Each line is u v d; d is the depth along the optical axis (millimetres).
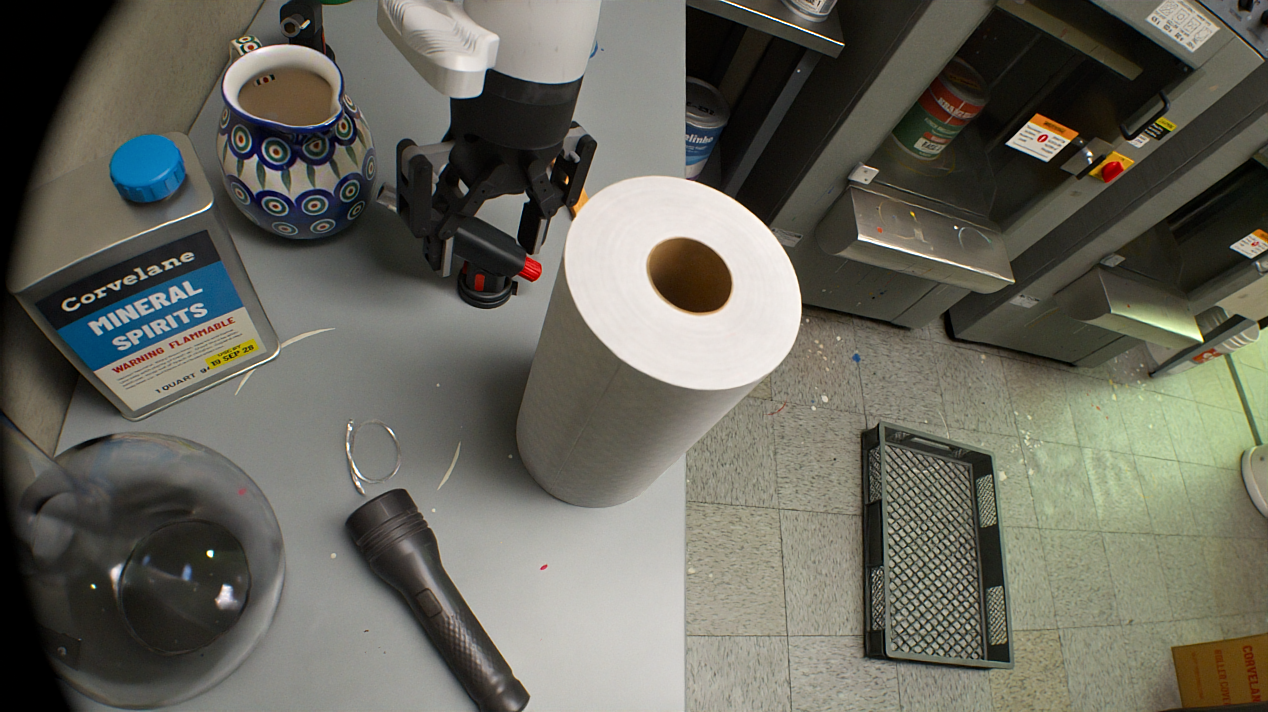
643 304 285
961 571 1677
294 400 423
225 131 379
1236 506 2340
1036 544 1829
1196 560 2100
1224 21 936
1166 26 967
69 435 354
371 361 454
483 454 458
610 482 410
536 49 314
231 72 369
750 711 1328
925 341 2002
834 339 1859
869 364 1870
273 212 415
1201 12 930
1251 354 2939
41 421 333
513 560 436
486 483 450
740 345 296
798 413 1699
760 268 321
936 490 1768
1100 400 2238
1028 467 1947
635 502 486
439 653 394
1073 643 1731
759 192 1576
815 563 1532
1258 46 970
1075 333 1980
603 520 471
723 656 1357
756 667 1373
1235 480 2410
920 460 1782
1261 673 1581
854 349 1872
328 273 468
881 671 1478
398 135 542
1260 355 2985
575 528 461
